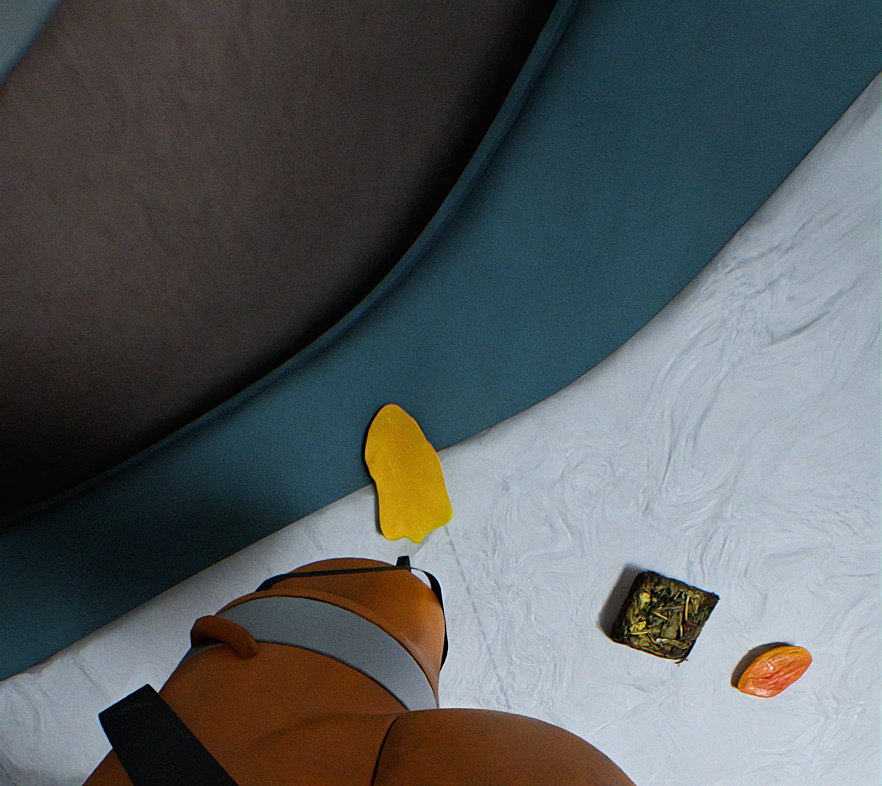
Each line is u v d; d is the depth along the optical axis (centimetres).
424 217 30.5
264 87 24.6
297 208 27.0
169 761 8.1
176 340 28.9
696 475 27.5
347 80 25.8
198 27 23.4
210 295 27.8
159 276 26.6
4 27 21.2
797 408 26.7
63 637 33.4
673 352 26.1
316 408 27.8
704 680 31.1
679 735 32.4
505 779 5.4
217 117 24.4
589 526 28.8
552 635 31.0
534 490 28.4
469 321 26.2
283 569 30.9
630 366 26.3
